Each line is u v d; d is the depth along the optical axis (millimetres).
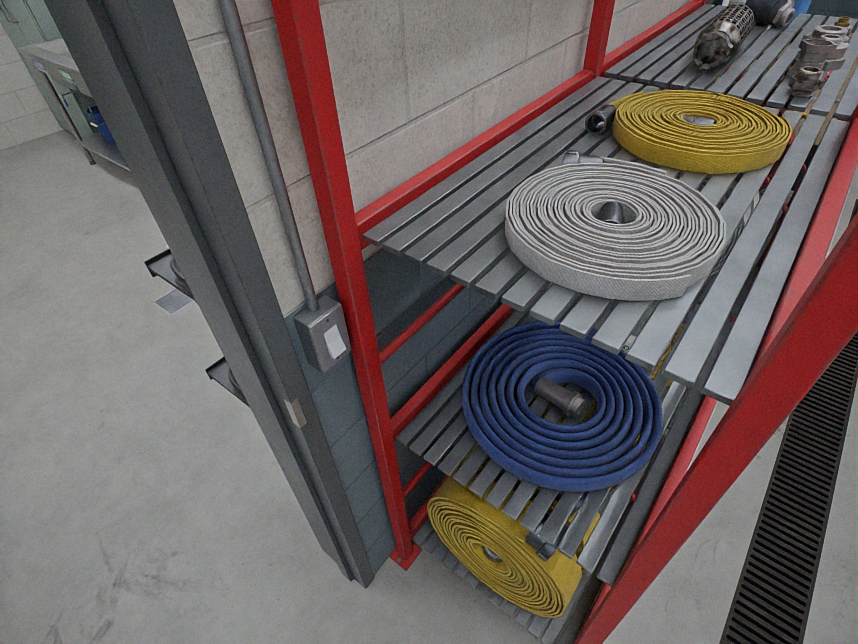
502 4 927
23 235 3294
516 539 1165
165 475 1957
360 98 742
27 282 2914
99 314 2680
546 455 1100
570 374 1266
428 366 1322
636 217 725
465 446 1162
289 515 1818
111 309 2707
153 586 1656
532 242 675
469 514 1254
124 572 1693
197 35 524
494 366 1293
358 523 1379
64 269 2995
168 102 522
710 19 1625
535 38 1070
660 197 754
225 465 1979
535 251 667
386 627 1543
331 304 838
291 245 733
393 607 1583
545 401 1247
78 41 572
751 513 1760
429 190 868
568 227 698
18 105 4289
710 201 807
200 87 541
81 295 2806
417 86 832
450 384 1299
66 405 2232
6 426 2159
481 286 672
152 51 490
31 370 2397
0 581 1687
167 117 543
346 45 682
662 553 697
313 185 709
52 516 1850
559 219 714
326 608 1588
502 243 743
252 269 702
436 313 1123
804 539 1689
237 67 573
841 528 1710
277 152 664
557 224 702
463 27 864
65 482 1951
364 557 1499
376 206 812
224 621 1572
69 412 2202
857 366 2225
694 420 1177
